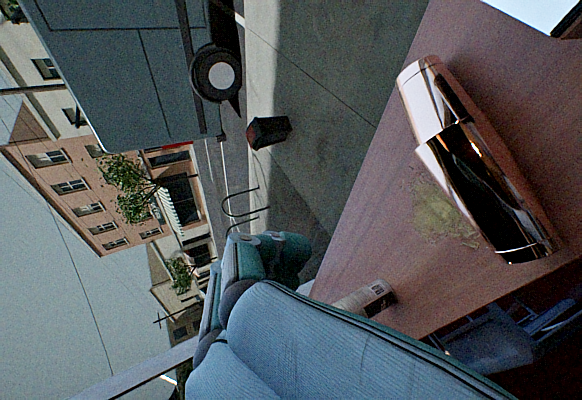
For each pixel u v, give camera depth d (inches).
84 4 108.64
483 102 12.75
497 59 11.76
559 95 10.31
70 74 122.58
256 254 3.52
